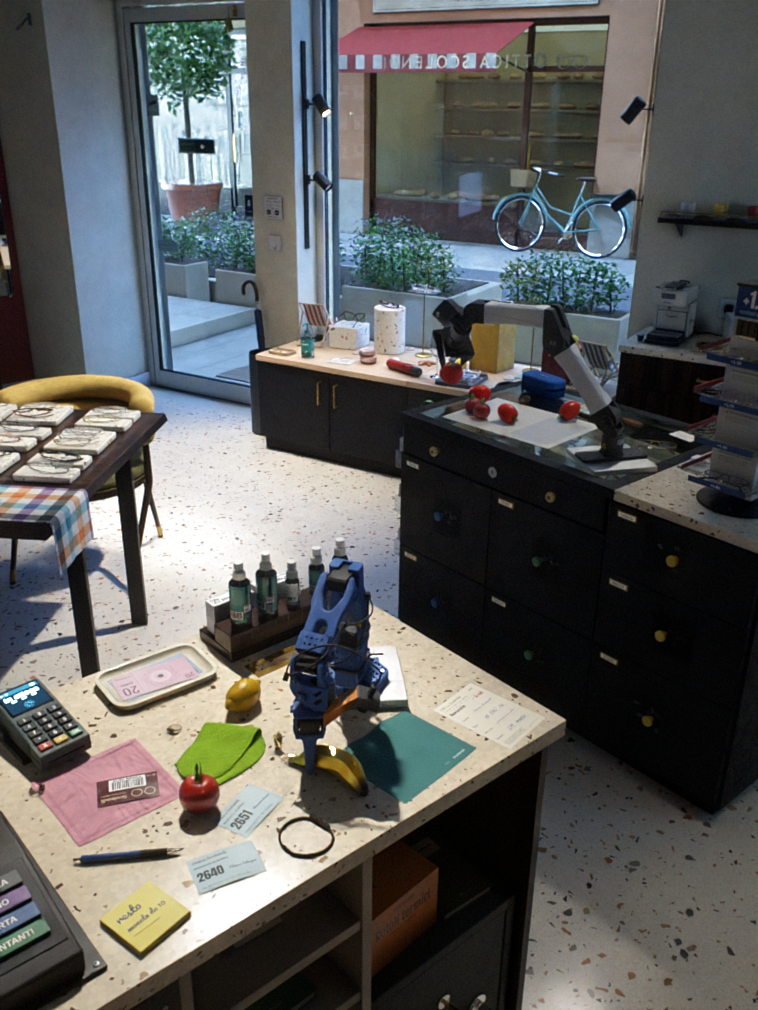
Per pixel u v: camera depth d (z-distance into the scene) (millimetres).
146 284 6116
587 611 2674
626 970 2138
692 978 2121
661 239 4141
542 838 2518
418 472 3091
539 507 2723
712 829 2555
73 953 1038
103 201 5726
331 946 1315
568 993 2082
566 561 2686
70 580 2932
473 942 1622
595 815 2601
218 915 1131
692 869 2421
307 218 5172
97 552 4065
